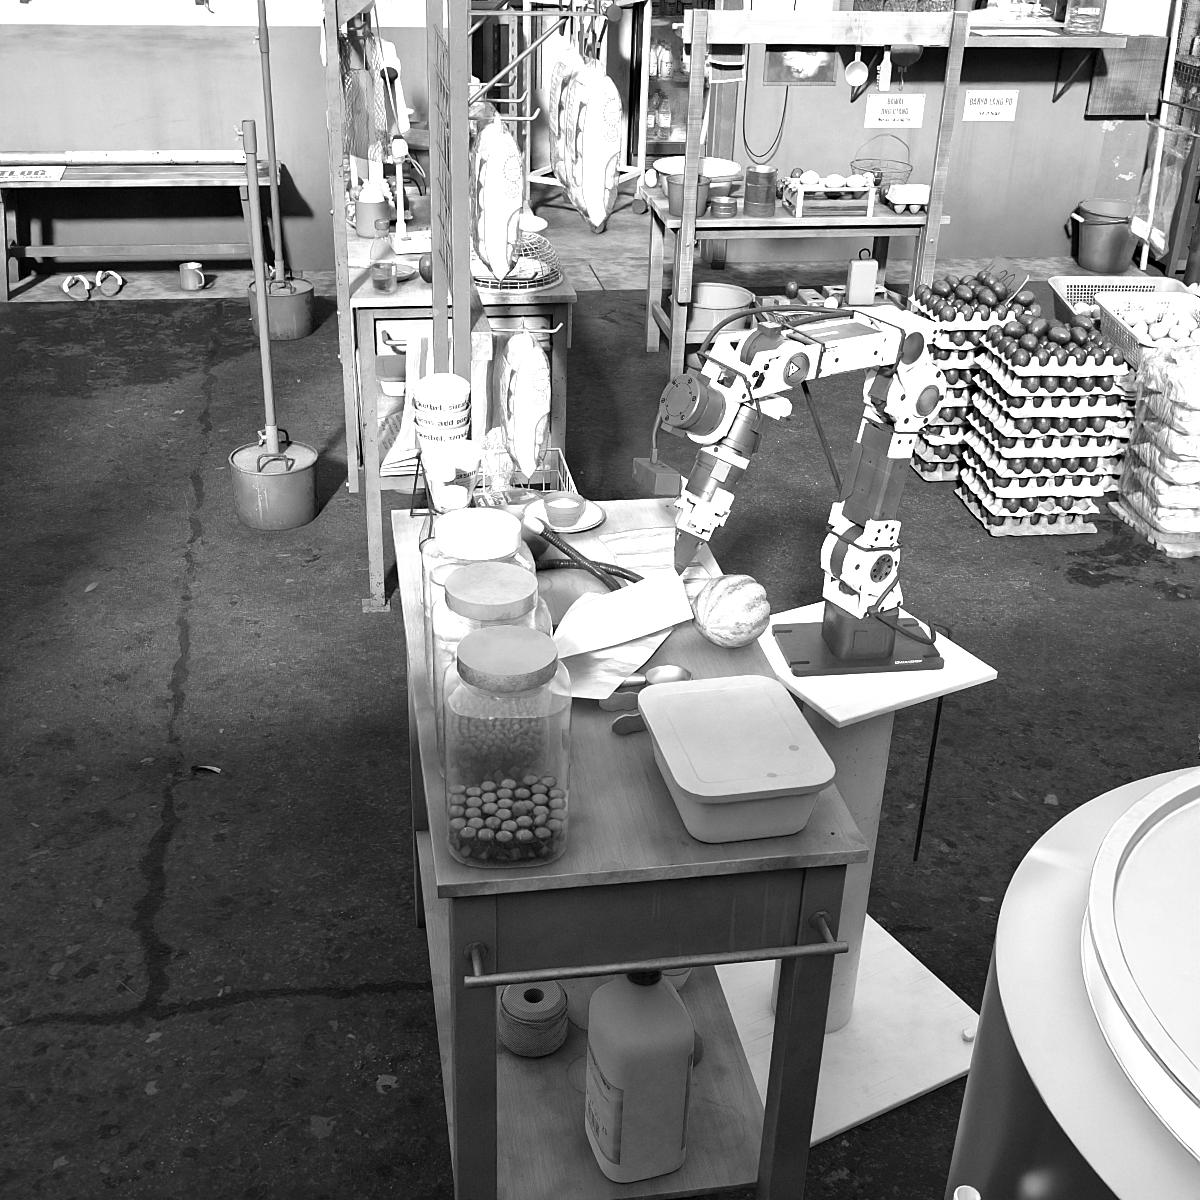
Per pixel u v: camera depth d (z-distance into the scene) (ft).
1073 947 3.232
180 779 9.511
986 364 13.013
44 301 18.051
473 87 8.016
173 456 14.039
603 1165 6.040
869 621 6.617
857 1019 7.756
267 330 12.223
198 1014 7.706
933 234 15.530
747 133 19.683
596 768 5.463
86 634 11.082
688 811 5.029
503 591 5.122
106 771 9.564
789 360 5.699
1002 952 3.232
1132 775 9.864
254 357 16.517
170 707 10.244
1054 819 9.409
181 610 11.444
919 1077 7.416
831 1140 7.103
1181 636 11.547
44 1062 7.388
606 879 4.962
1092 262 20.520
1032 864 3.503
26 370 15.946
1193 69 20.259
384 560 12.282
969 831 9.273
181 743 9.866
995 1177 3.123
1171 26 19.967
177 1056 7.448
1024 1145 2.968
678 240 15.243
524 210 12.686
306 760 9.737
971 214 20.715
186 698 10.351
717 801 4.906
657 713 5.318
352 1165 6.892
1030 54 19.825
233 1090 7.266
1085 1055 2.958
